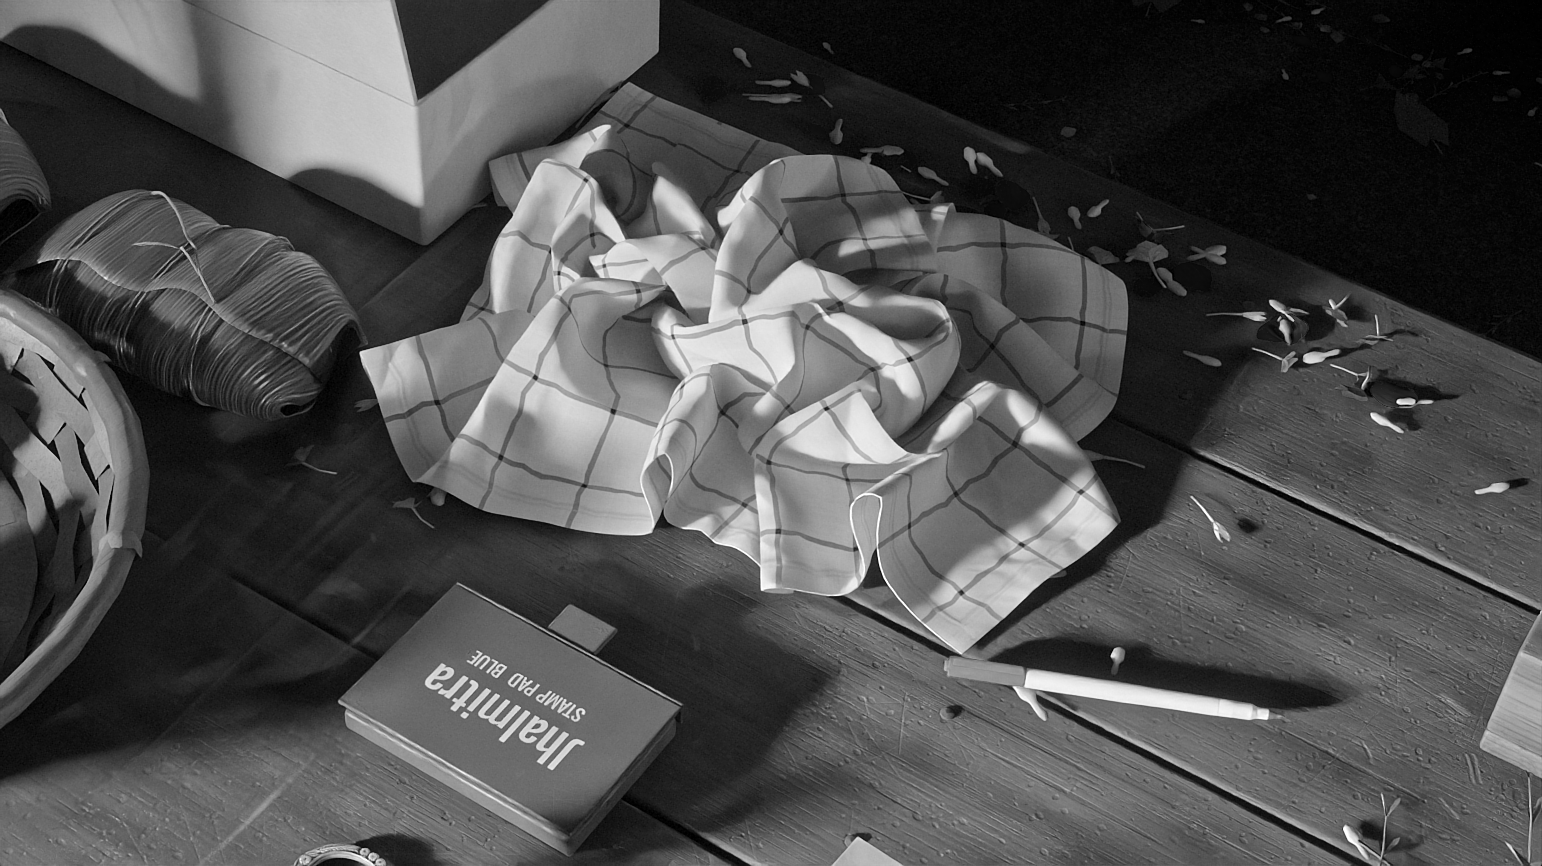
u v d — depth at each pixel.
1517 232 2.347
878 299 1.046
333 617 0.972
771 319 1.028
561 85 1.186
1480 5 2.630
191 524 1.003
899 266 1.080
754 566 1.006
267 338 1.025
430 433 1.038
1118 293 1.128
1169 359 1.114
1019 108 2.444
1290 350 1.124
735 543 1.005
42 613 0.964
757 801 0.919
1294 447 1.077
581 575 0.996
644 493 0.996
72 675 0.942
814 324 1.040
